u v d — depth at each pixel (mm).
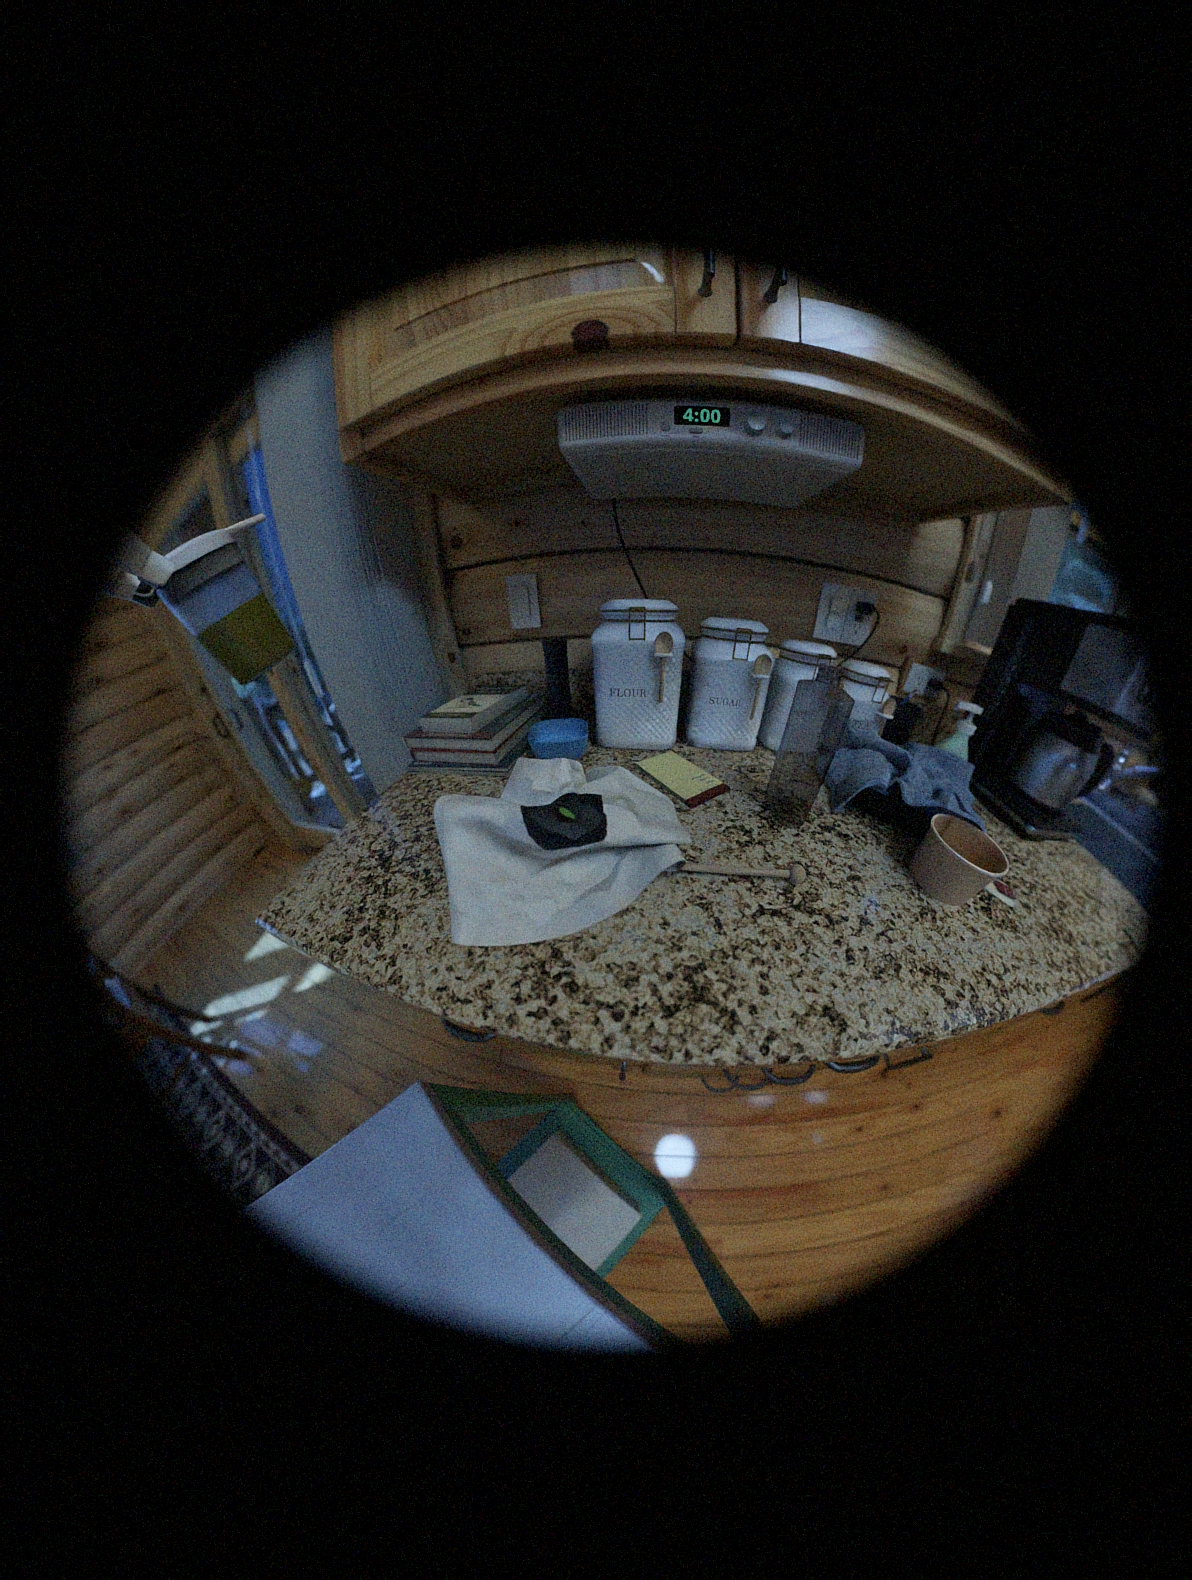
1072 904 162
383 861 294
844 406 144
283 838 1407
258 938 957
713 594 494
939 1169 308
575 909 247
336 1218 60
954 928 191
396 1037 761
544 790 354
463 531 463
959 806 282
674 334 108
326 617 463
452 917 231
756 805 367
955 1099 444
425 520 430
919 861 243
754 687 418
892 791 317
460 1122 143
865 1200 325
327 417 218
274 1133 391
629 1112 635
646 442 213
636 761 466
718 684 426
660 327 104
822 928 219
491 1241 73
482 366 132
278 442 223
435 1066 707
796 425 170
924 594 400
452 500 392
